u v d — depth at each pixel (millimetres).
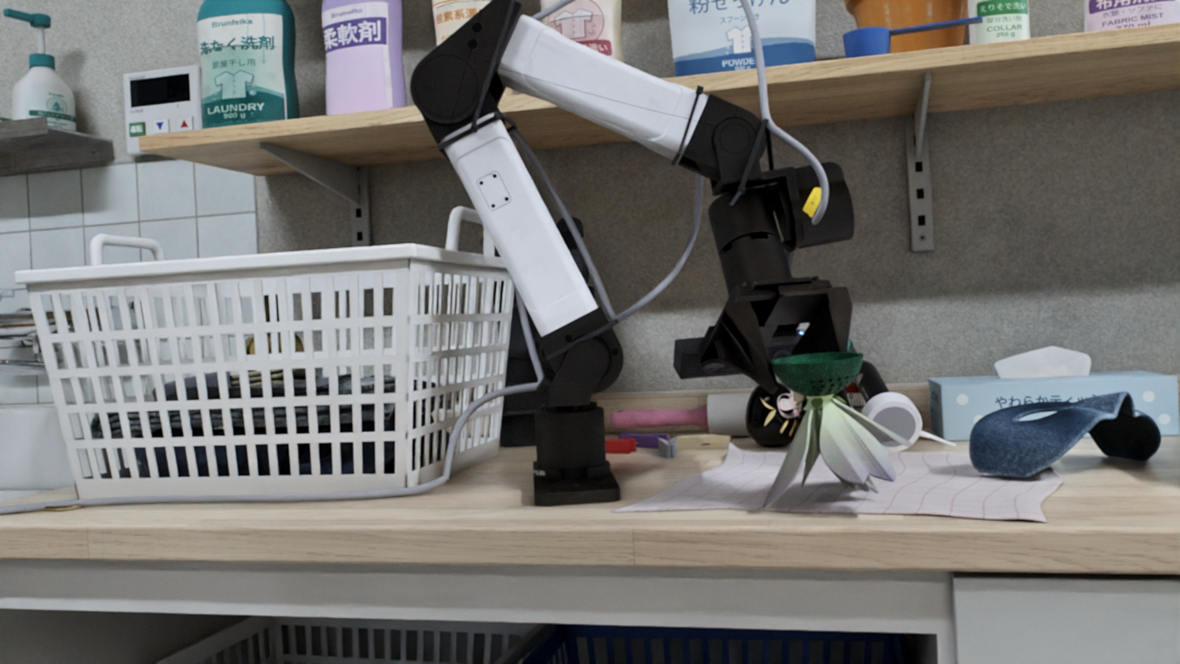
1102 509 702
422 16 1386
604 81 898
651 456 1081
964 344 1216
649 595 752
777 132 874
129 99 1481
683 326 1300
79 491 977
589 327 888
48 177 1539
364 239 1398
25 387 1553
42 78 1439
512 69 890
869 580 712
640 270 1314
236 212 1460
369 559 775
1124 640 655
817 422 795
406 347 888
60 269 944
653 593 751
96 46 1517
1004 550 662
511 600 779
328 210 1424
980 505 732
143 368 945
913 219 1217
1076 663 663
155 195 1493
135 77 1477
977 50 964
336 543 782
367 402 902
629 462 1044
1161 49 948
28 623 997
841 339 815
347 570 813
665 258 1305
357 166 1389
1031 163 1195
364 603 810
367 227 1397
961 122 1214
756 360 813
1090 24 1032
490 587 783
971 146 1212
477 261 1024
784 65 1011
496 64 878
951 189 1218
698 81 1031
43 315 961
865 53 1003
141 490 963
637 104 897
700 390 1290
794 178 896
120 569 867
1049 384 1060
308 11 1429
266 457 962
